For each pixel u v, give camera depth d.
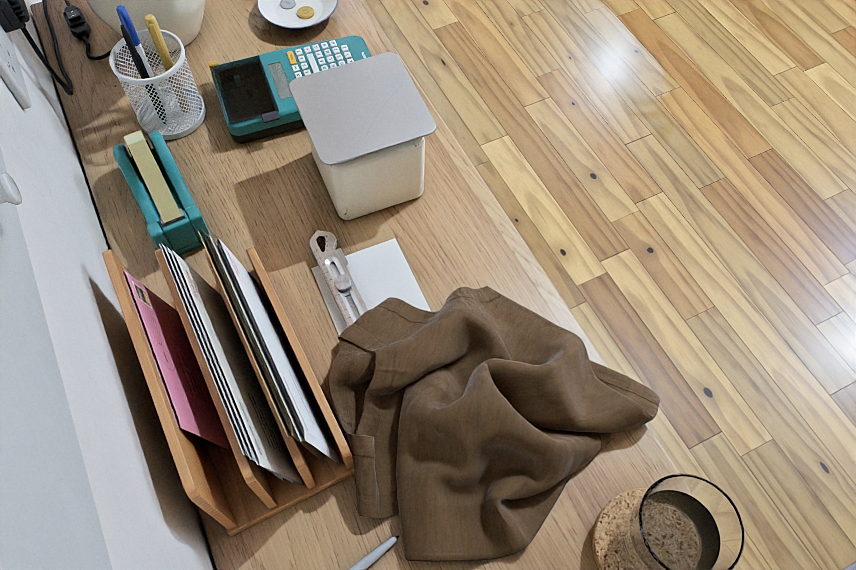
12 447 0.295
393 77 0.745
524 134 1.975
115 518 0.416
